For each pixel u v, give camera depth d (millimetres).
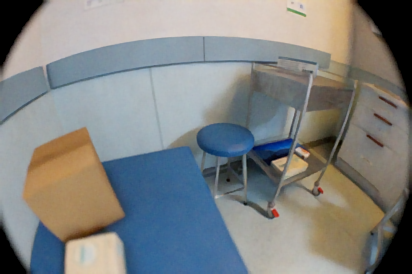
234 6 741
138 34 702
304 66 730
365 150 1005
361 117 999
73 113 795
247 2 740
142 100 898
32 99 497
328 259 684
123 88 828
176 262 313
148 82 855
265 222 987
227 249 336
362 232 748
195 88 957
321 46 1024
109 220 382
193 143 1166
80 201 307
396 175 686
